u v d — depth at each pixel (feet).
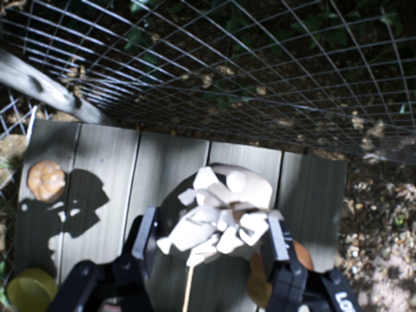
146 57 2.634
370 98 3.715
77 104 2.492
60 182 0.993
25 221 1.061
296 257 0.373
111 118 3.513
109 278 0.321
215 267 1.012
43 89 1.898
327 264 0.990
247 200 0.406
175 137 1.083
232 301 0.990
